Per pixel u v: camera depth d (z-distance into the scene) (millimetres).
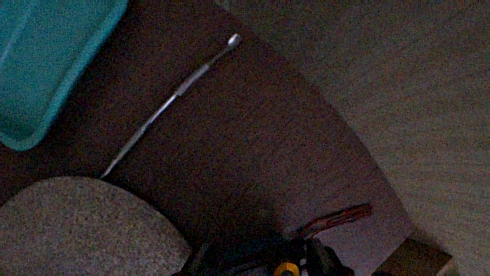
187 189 140
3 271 144
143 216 135
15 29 75
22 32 79
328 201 145
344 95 342
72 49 92
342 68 281
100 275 150
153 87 112
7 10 62
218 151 131
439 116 208
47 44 87
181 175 137
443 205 346
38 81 98
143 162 132
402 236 156
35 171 127
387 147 372
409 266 532
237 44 98
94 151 126
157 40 99
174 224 149
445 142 234
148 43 99
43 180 120
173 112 120
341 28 204
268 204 146
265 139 129
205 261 121
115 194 129
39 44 86
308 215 149
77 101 111
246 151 132
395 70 205
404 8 120
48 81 99
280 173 138
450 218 351
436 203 363
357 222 152
